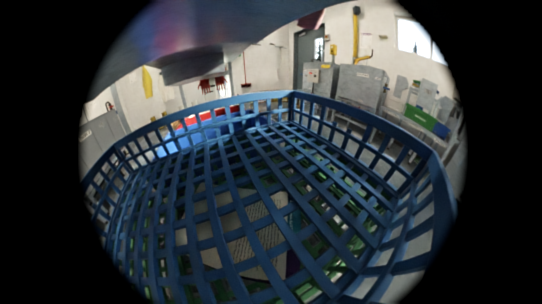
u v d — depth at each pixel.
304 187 0.437
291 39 2.114
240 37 0.152
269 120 0.344
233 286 0.058
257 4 0.057
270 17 0.088
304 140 0.277
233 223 0.218
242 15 0.076
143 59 0.074
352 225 0.106
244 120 0.303
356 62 1.148
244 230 0.113
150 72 1.103
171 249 0.073
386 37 0.533
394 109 0.767
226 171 0.193
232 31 0.120
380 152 0.152
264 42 2.011
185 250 0.081
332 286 0.053
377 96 0.827
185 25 0.059
